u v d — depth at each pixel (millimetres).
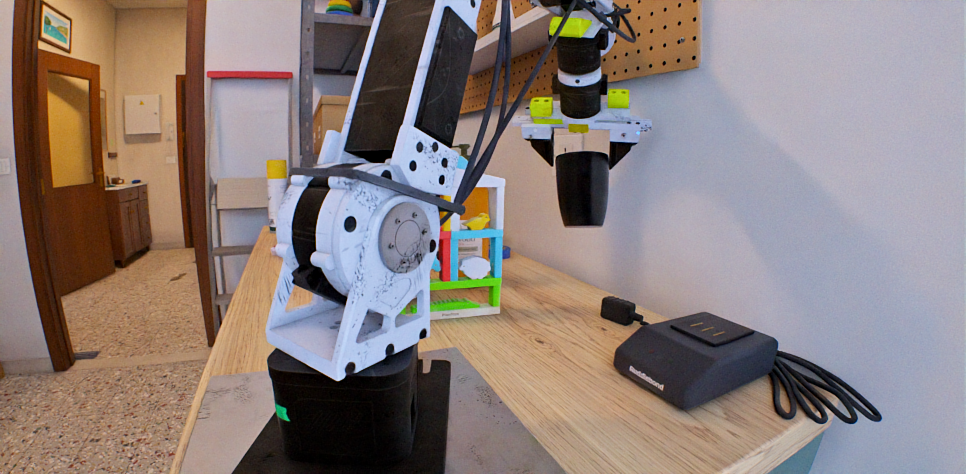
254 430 274
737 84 449
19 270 1599
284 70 1984
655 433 310
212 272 1793
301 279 225
